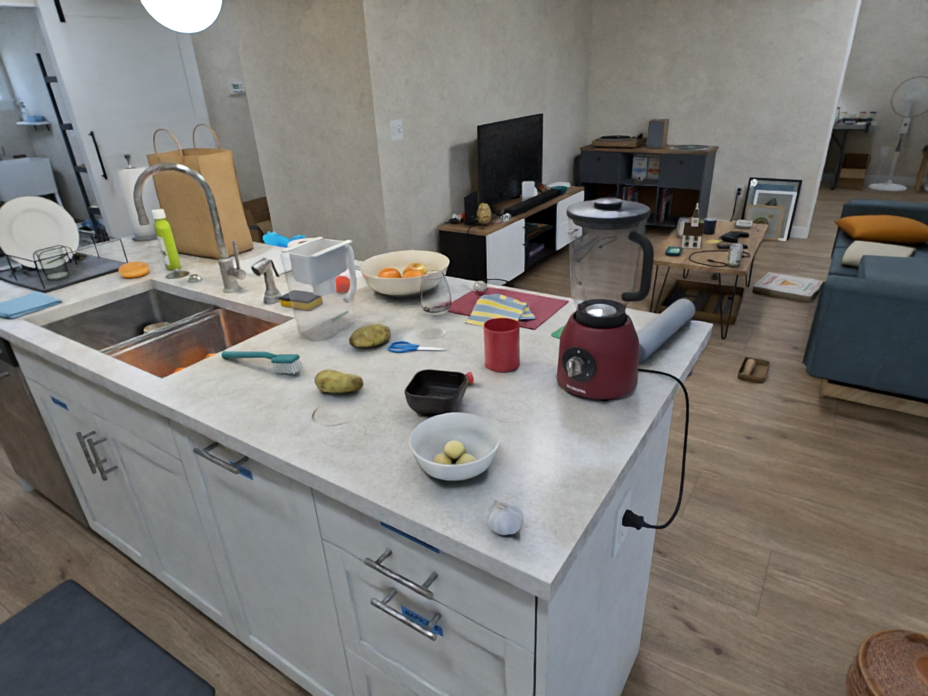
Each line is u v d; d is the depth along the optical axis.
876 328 2.333
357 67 3.231
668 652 1.615
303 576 1.215
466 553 0.809
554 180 5.457
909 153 6.763
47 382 1.648
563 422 1.063
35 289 1.893
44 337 1.541
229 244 2.141
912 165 6.790
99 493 1.822
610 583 1.104
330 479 0.945
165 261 2.026
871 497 2.135
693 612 1.728
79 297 1.823
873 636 1.371
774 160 5.020
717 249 3.484
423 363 1.303
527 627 0.836
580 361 1.084
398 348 1.376
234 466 1.095
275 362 1.274
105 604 1.849
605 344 1.070
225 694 1.564
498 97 4.341
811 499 2.140
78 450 1.766
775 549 1.932
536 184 4.671
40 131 6.075
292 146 3.765
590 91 5.659
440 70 3.702
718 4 4.806
